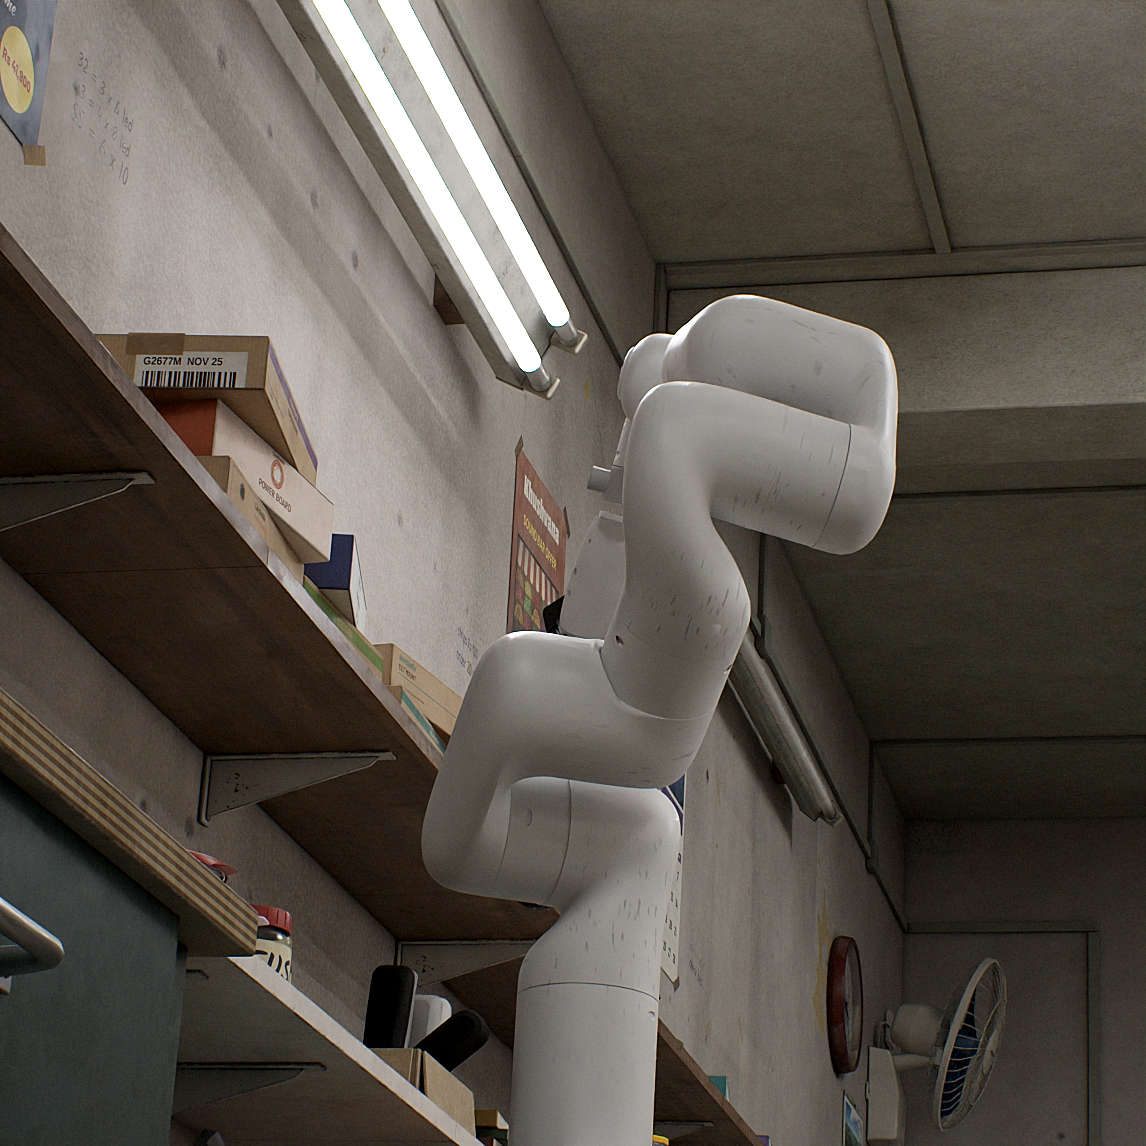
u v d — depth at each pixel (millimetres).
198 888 1437
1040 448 5541
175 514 2674
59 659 2907
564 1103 2151
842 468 2120
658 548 2099
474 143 3833
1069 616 6968
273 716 3143
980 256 5413
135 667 3032
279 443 2839
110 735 3020
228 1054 2873
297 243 3615
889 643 7180
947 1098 8096
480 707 2160
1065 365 5399
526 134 4664
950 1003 7506
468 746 2173
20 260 2273
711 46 4856
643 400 2133
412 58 3648
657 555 2101
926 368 5453
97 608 2890
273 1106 3068
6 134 2829
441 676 4132
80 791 1307
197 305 3290
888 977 7987
